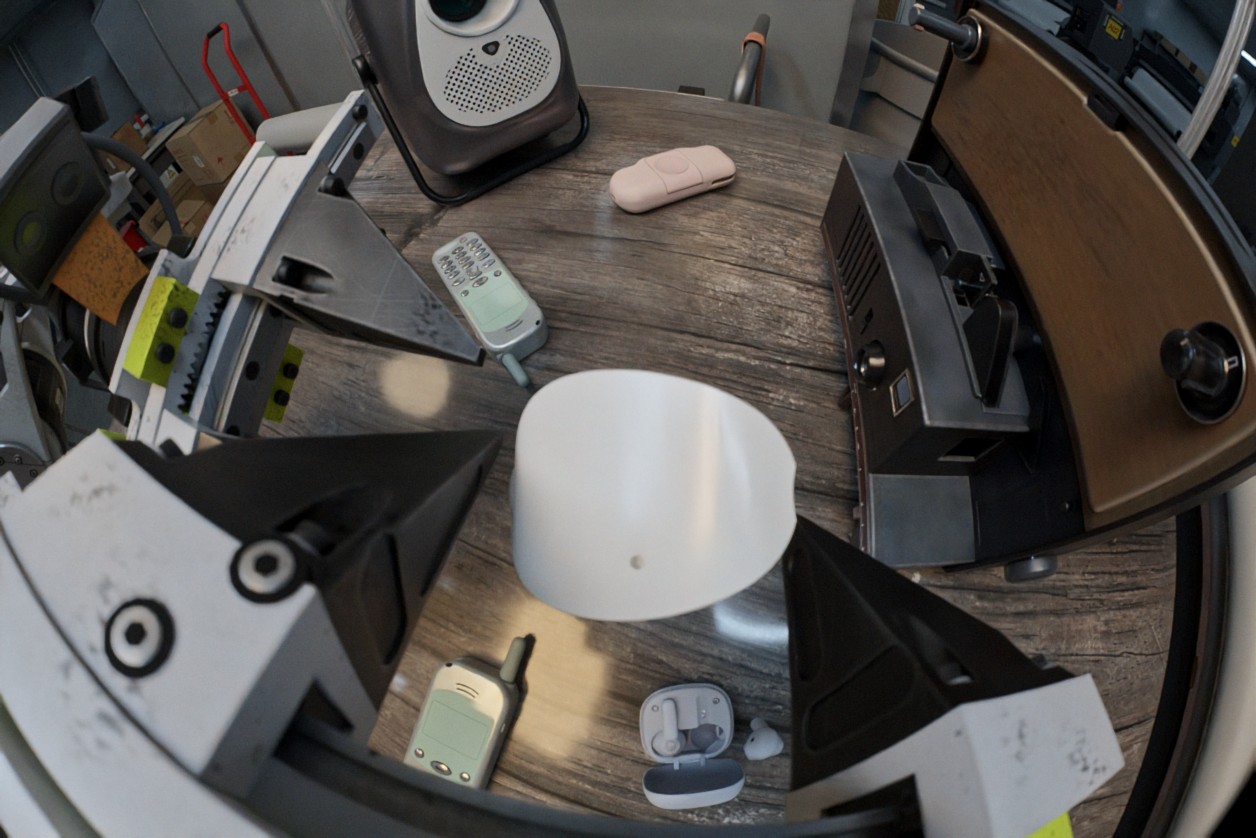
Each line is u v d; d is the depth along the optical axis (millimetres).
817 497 239
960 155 175
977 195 172
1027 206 126
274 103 1342
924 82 732
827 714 51
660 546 72
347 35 499
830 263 280
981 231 174
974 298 167
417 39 249
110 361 82
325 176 97
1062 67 80
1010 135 127
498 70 296
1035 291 128
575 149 431
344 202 98
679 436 76
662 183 346
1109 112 61
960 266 171
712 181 360
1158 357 59
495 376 304
